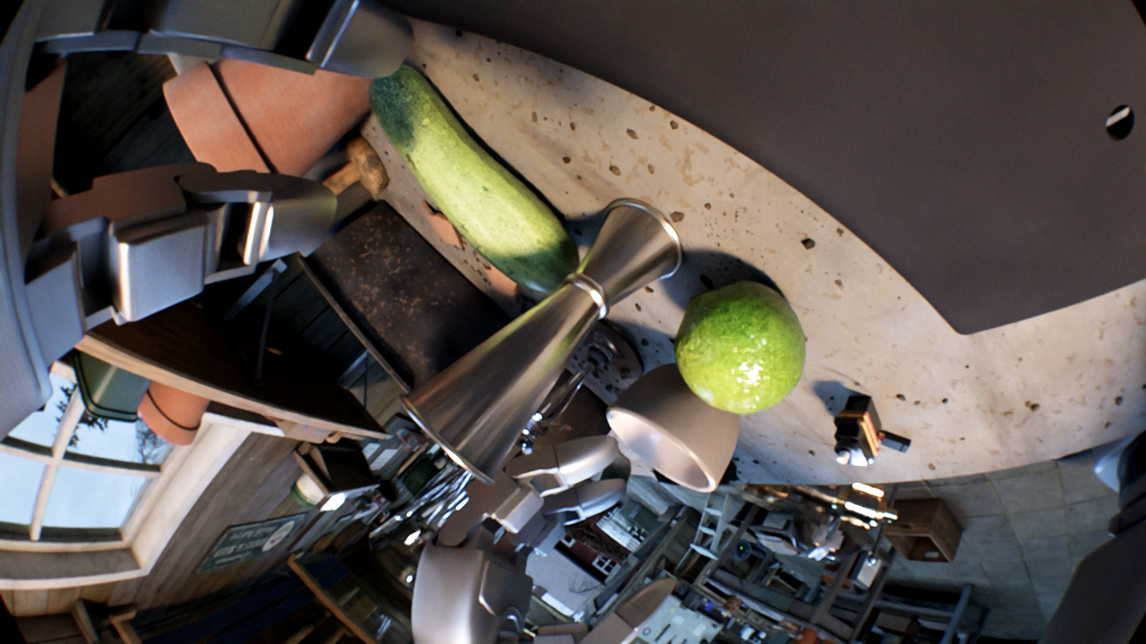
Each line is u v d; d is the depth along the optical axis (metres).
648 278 0.155
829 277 0.112
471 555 0.141
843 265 0.105
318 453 0.853
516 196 0.176
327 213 0.097
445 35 0.145
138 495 0.383
